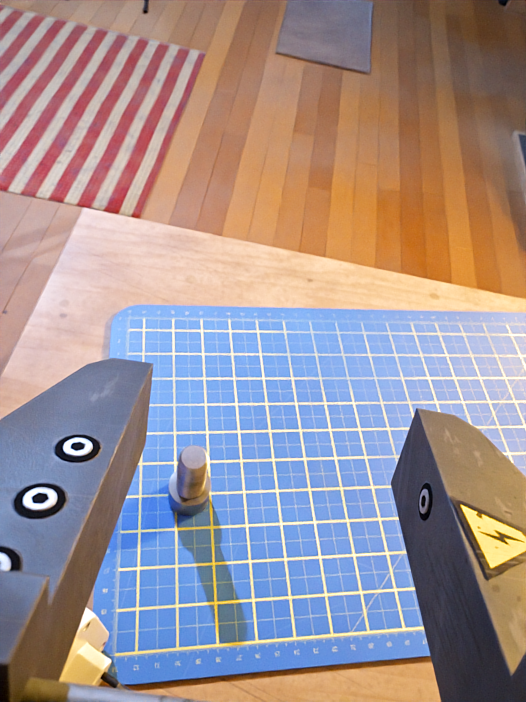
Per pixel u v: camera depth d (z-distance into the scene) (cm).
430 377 53.3
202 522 42.2
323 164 213.2
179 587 39.4
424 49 278.9
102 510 11.2
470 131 242.0
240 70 242.3
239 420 47.6
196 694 36.2
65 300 52.4
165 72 231.6
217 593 39.5
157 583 39.3
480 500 12.1
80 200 181.6
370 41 273.2
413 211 205.1
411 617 40.6
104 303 52.9
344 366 52.6
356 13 288.1
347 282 59.2
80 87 216.6
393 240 194.4
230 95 230.3
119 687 31.3
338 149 220.2
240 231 185.5
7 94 207.2
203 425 46.8
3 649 7.1
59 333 50.2
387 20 291.0
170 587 39.3
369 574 41.9
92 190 185.1
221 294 55.7
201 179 197.5
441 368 54.2
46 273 163.2
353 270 60.4
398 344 55.1
